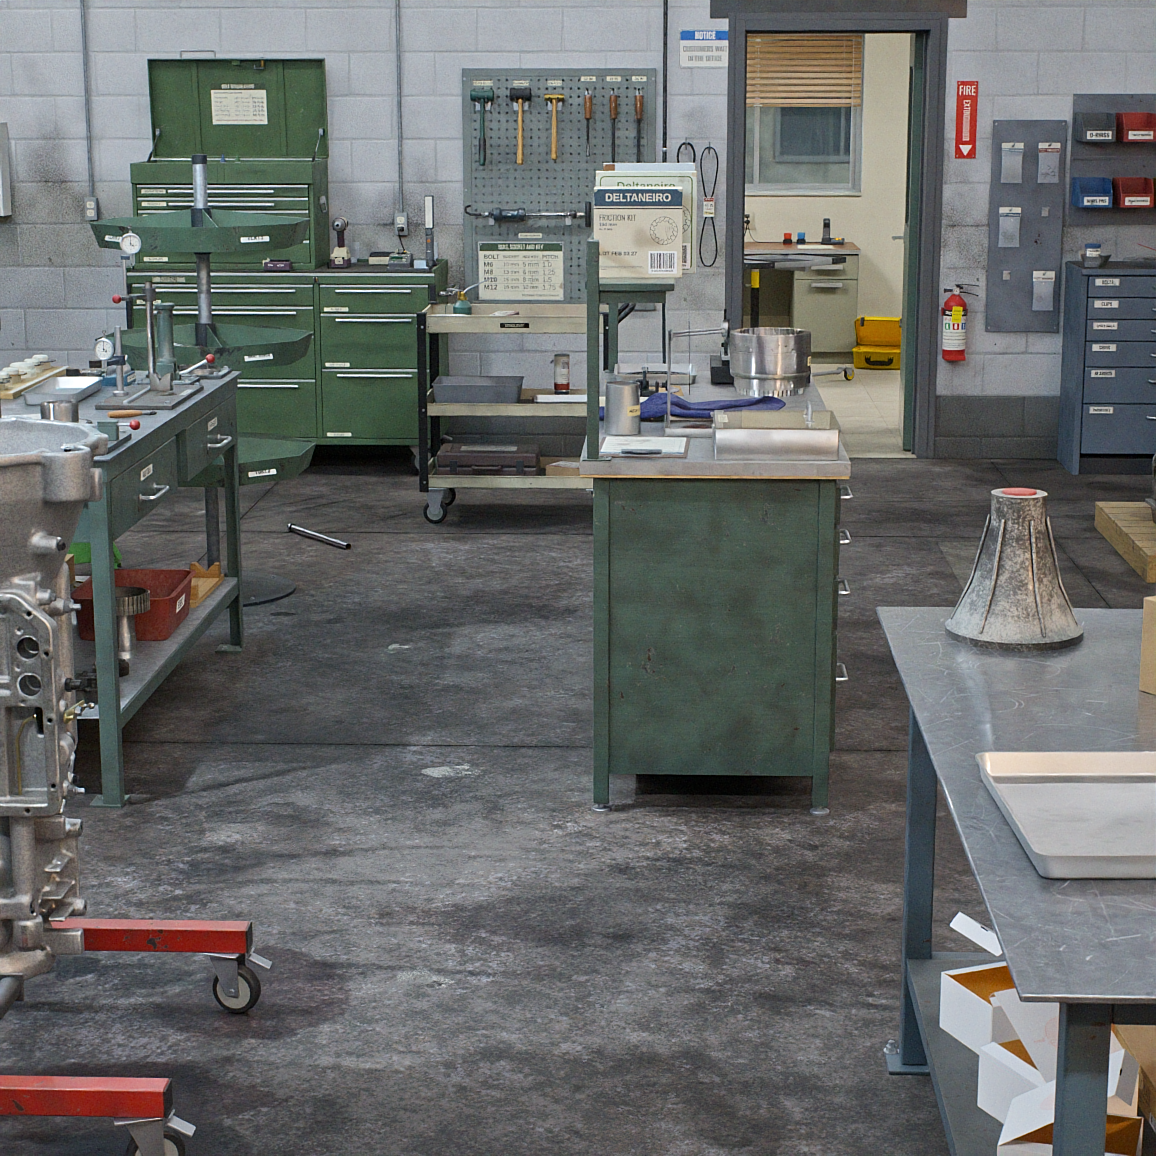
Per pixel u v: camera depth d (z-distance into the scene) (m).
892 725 6.452
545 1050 4.291
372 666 7.108
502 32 10.669
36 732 3.888
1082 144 10.653
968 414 10.962
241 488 10.218
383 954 4.763
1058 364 10.892
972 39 10.584
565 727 6.435
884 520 9.461
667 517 5.524
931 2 10.551
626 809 5.710
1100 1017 2.442
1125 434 10.484
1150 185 10.522
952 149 10.696
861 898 5.087
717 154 10.748
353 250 10.913
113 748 5.693
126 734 6.370
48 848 4.008
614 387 5.849
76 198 10.923
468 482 9.321
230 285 10.346
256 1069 4.209
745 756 5.646
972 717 3.410
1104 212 10.716
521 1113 4.029
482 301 10.920
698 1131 3.959
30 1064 4.231
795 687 5.602
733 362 6.607
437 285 10.443
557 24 10.650
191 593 6.891
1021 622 3.816
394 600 8.011
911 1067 4.197
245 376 10.435
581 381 11.008
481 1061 4.243
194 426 6.535
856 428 11.966
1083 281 10.362
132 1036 4.355
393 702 6.695
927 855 4.116
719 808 5.717
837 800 5.780
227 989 4.442
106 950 4.434
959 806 2.991
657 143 10.749
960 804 3.000
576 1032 4.372
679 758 5.654
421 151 10.804
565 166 10.765
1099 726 3.362
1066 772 3.112
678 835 5.513
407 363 10.390
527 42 10.674
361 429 10.465
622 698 5.627
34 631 3.807
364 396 10.431
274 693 6.795
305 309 10.356
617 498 5.519
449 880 5.204
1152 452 10.496
